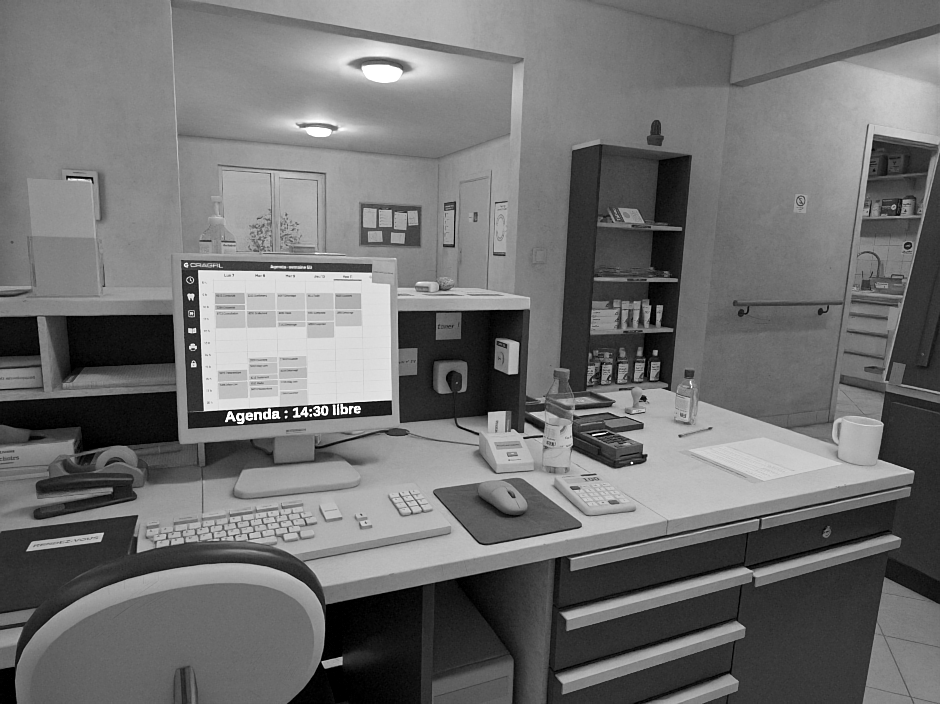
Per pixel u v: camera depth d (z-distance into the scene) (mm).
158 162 2487
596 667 1064
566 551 976
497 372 1609
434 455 1341
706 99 3544
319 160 8365
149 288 1372
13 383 1102
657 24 3324
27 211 2338
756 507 1143
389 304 1213
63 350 1203
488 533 974
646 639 1121
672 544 1068
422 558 897
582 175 3165
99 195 2424
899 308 2470
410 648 981
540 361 3396
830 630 1354
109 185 2432
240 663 698
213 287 1096
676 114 3477
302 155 8265
